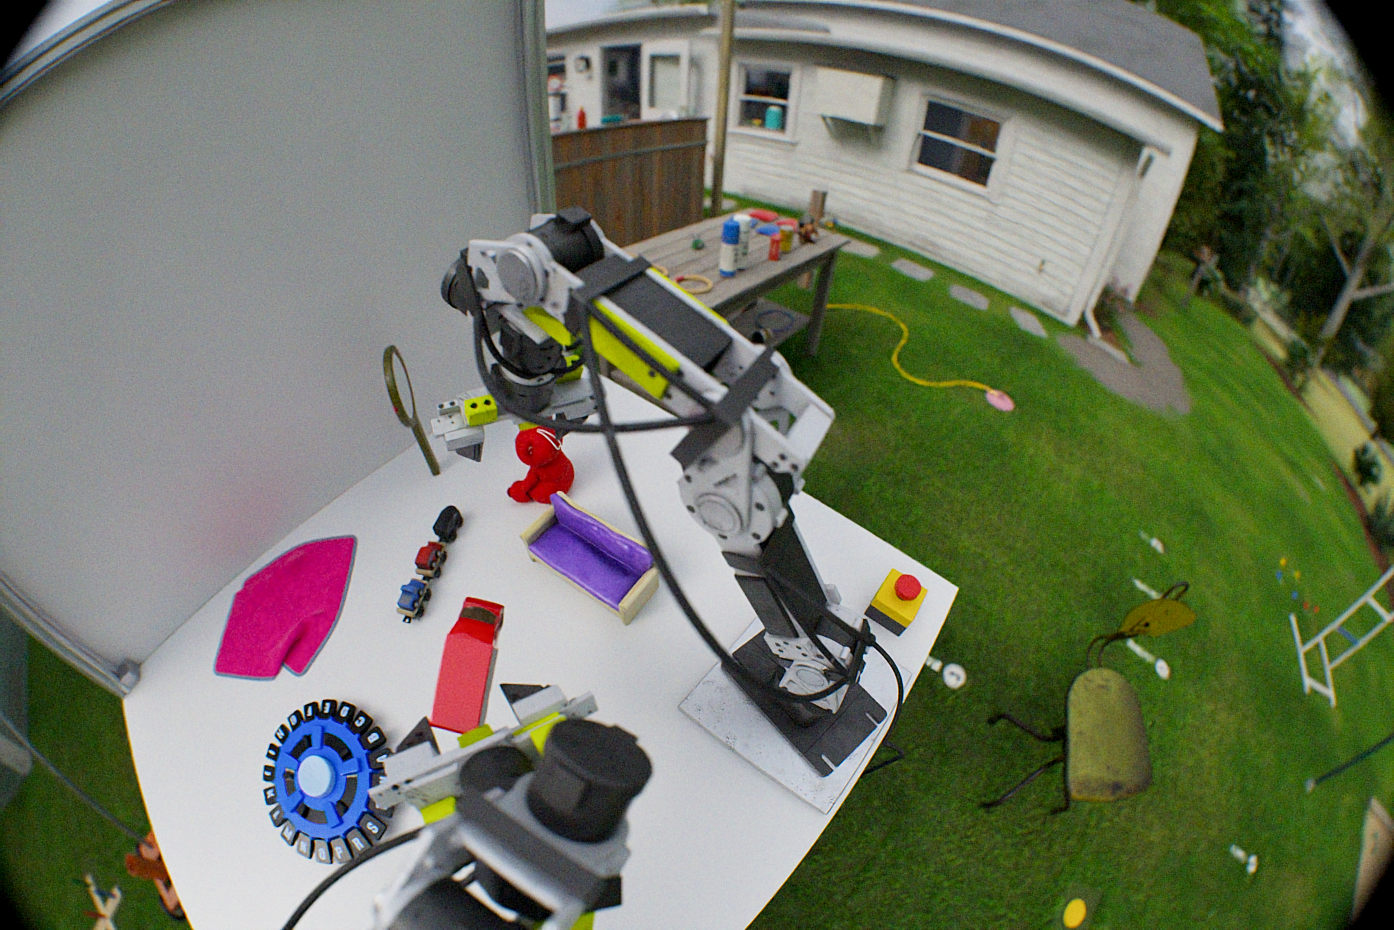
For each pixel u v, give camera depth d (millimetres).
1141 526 1905
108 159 189
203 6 164
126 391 367
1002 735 1285
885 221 4409
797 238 2128
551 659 630
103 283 271
